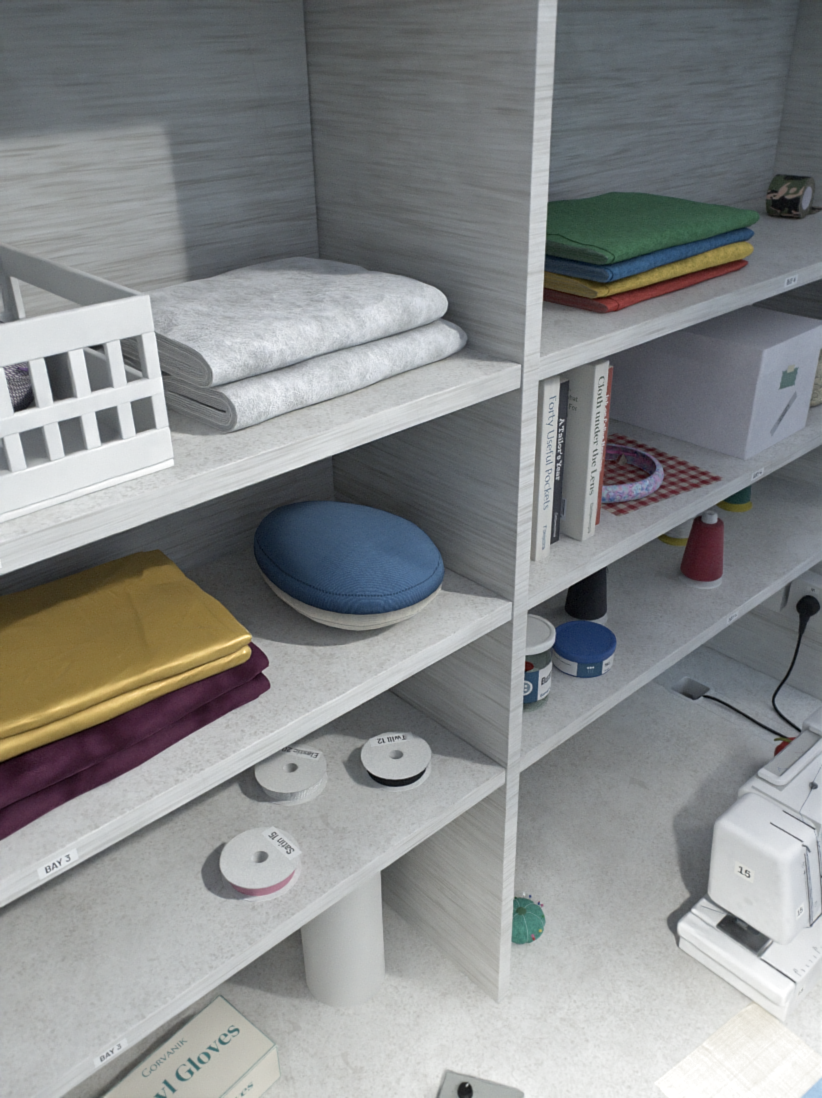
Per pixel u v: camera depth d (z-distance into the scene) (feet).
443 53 2.654
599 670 4.071
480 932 4.175
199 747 2.628
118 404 2.087
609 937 4.578
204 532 3.447
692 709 6.039
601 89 4.023
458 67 2.632
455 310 2.966
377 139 2.960
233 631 2.636
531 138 2.535
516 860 4.999
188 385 2.460
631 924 4.640
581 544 3.576
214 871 3.202
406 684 3.922
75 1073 2.626
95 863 3.241
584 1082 3.965
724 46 4.481
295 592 3.014
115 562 2.973
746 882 3.928
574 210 3.683
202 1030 3.963
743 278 3.660
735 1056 4.042
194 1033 3.952
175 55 2.772
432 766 3.625
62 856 2.326
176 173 2.900
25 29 2.487
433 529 3.431
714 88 4.543
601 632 4.175
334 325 2.524
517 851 5.052
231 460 2.265
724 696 6.147
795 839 3.837
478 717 3.627
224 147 2.975
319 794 3.507
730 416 4.177
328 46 2.977
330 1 2.904
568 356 2.975
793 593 5.808
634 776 5.526
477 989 4.348
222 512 3.470
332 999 4.260
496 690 3.485
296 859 3.159
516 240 2.692
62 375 2.510
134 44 2.684
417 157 2.862
